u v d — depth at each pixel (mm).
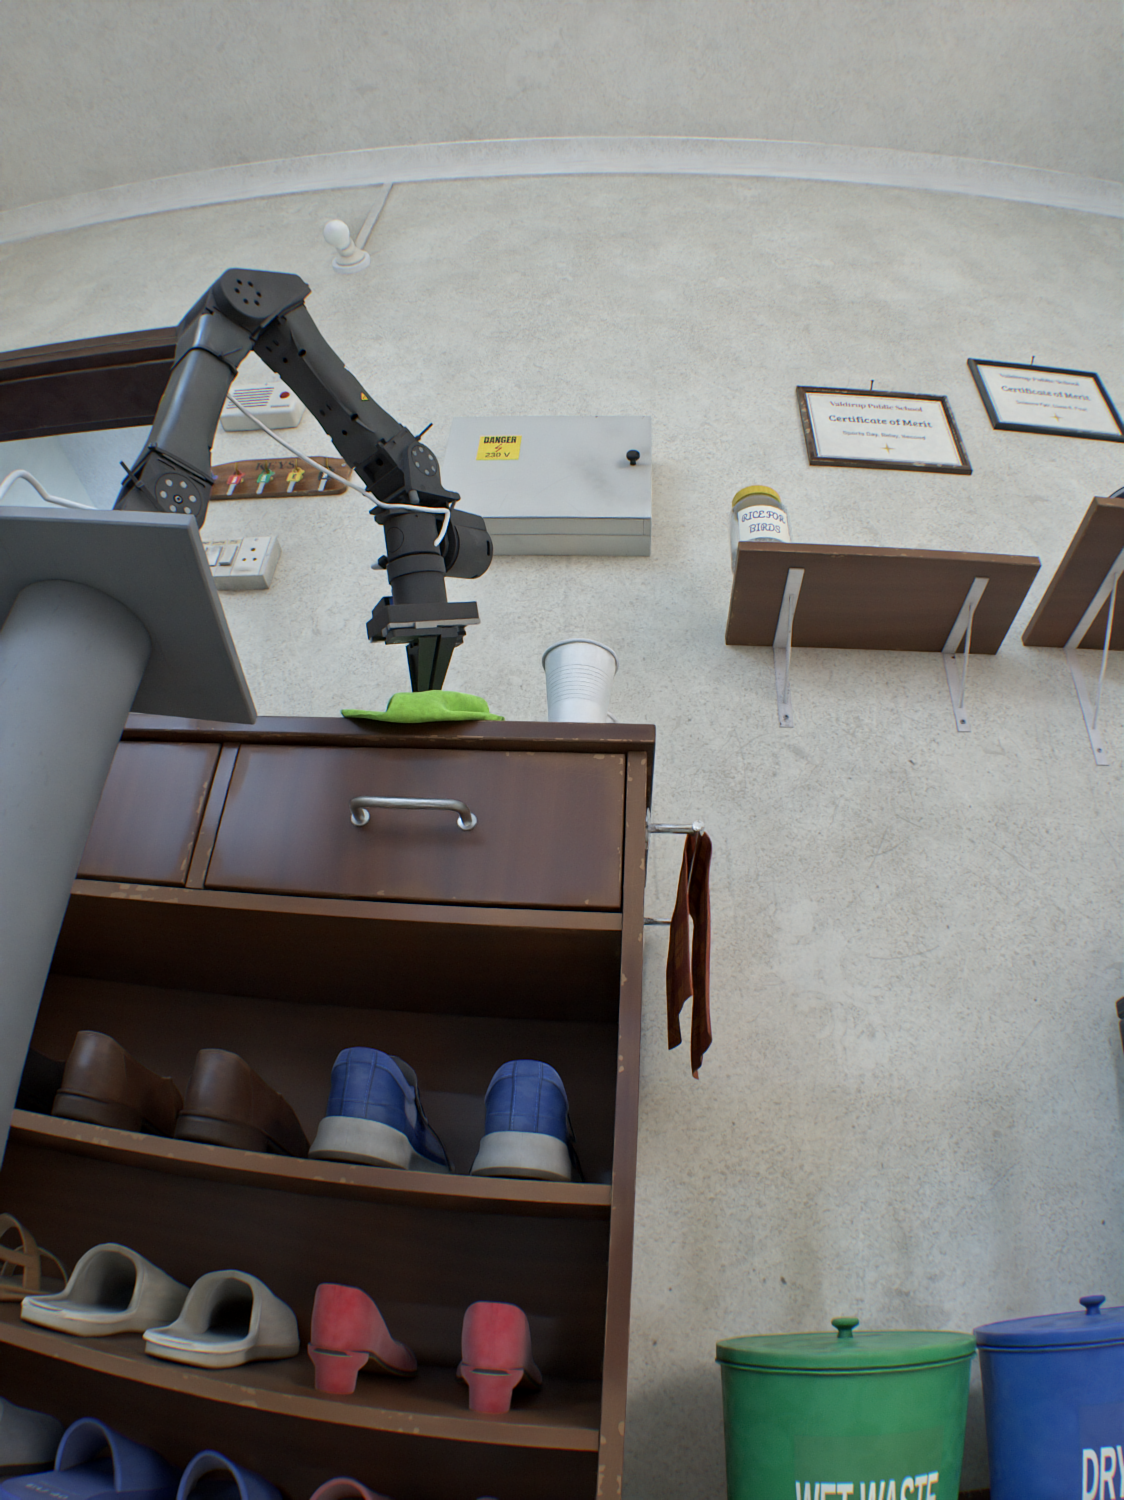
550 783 829
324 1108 979
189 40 1901
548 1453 772
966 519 1440
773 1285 864
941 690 1258
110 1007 1048
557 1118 704
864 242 1958
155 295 1998
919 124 2029
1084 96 1865
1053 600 1201
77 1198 919
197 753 865
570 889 773
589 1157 941
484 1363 600
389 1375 721
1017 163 2073
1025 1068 968
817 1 1785
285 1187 829
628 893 768
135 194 2271
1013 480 1491
